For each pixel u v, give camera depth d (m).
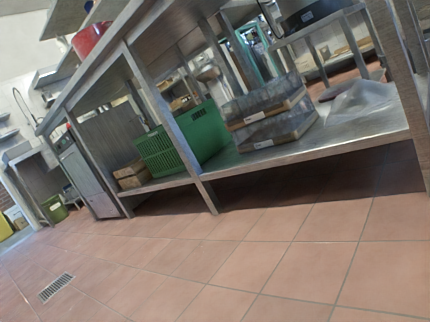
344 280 0.590
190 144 1.313
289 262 0.742
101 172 1.788
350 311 0.512
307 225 0.854
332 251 0.694
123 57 1.372
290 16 1.431
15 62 3.668
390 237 0.627
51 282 1.488
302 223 0.877
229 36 1.494
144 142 1.499
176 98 5.438
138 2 0.863
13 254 2.893
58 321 1.035
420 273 0.501
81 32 1.403
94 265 1.418
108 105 2.550
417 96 0.585
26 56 3.780
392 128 0.678
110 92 2.129
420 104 0.589
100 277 1.243
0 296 1.707
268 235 0.914
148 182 1.626
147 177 1.651
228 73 1.479
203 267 0.928
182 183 1.312
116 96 2.491
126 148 2.055
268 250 0.839
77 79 1.318
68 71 3.936
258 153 1.074
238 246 0.943
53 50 4.063
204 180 1.205
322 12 1.320
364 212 0.763
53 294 1.305
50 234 2.857
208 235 1.124
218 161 1.266
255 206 1.155
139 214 1.884
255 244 0.904
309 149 0.846
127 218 1.939
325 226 0.802
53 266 1.750
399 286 0.502
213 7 1.314
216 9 1.377
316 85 3.119
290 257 0.758
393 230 0.642
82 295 1.155
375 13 0.556
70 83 1.379
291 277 0.686
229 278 0.807
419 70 0.955
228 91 4.642
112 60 1.182
